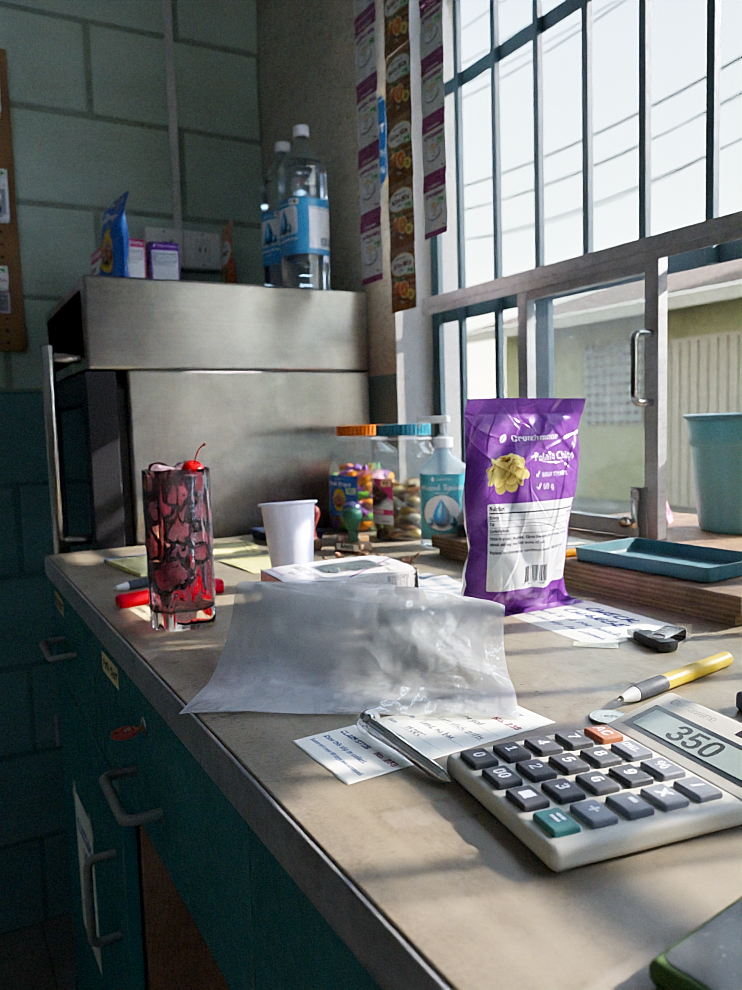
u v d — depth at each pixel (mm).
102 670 860
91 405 1272
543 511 758
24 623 1732
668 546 896
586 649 648
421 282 1460
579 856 331
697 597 728
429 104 1160
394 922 302
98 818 960
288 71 1766
